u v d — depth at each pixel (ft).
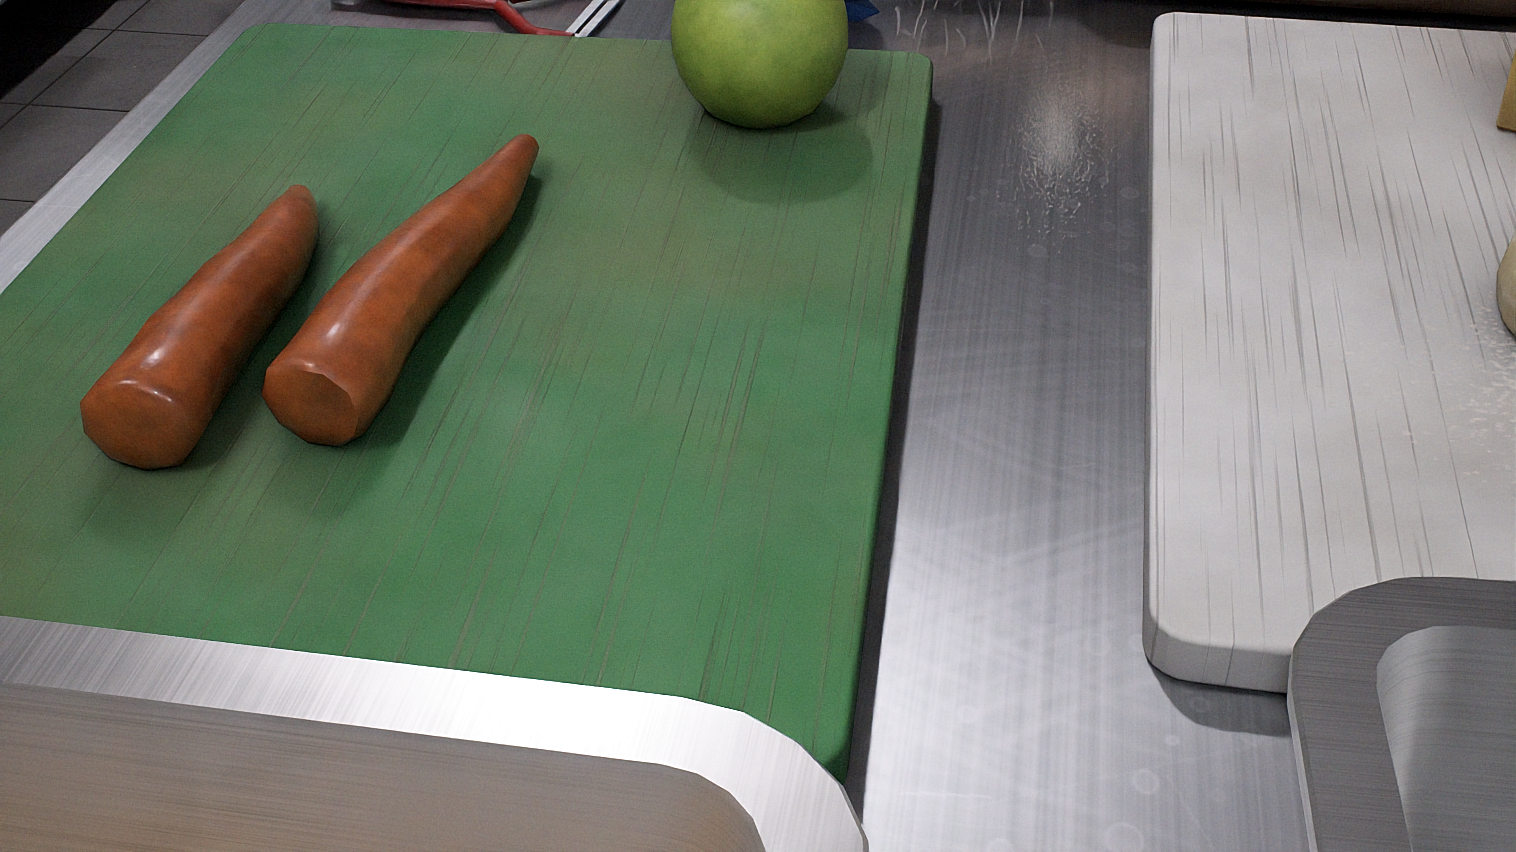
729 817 0.915
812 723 1.326
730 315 1.800
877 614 1.501
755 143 2.116
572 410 1.666
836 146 2.106
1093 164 2.169
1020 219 2.059
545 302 1.826
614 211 1.983
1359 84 2.225
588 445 1.620
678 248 1.913
